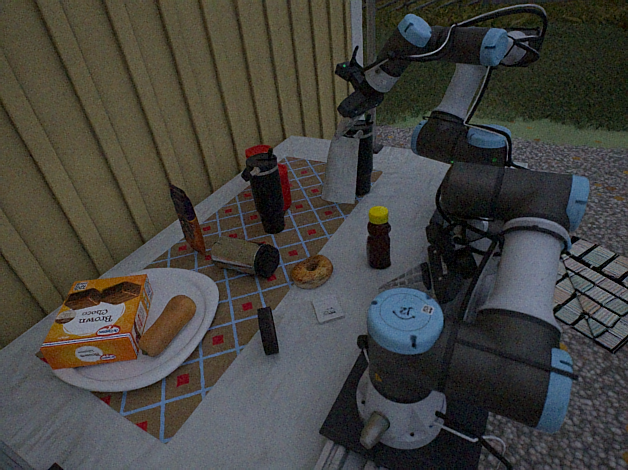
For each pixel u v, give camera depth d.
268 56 1.463
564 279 1.902
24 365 0.766
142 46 1.023
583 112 3.378
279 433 0.601
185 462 0.581
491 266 0.636
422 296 0.476
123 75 0.997
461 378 0.418
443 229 0.657
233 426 0.618
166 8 1.040
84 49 0.903
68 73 0.877
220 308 0.832
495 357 0.410
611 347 1.571
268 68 1.479
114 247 1.088
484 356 0.414
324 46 1.780
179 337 0.766
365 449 0.533
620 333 1.619
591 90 3.845
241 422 0.622
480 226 0.674
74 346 0.689
